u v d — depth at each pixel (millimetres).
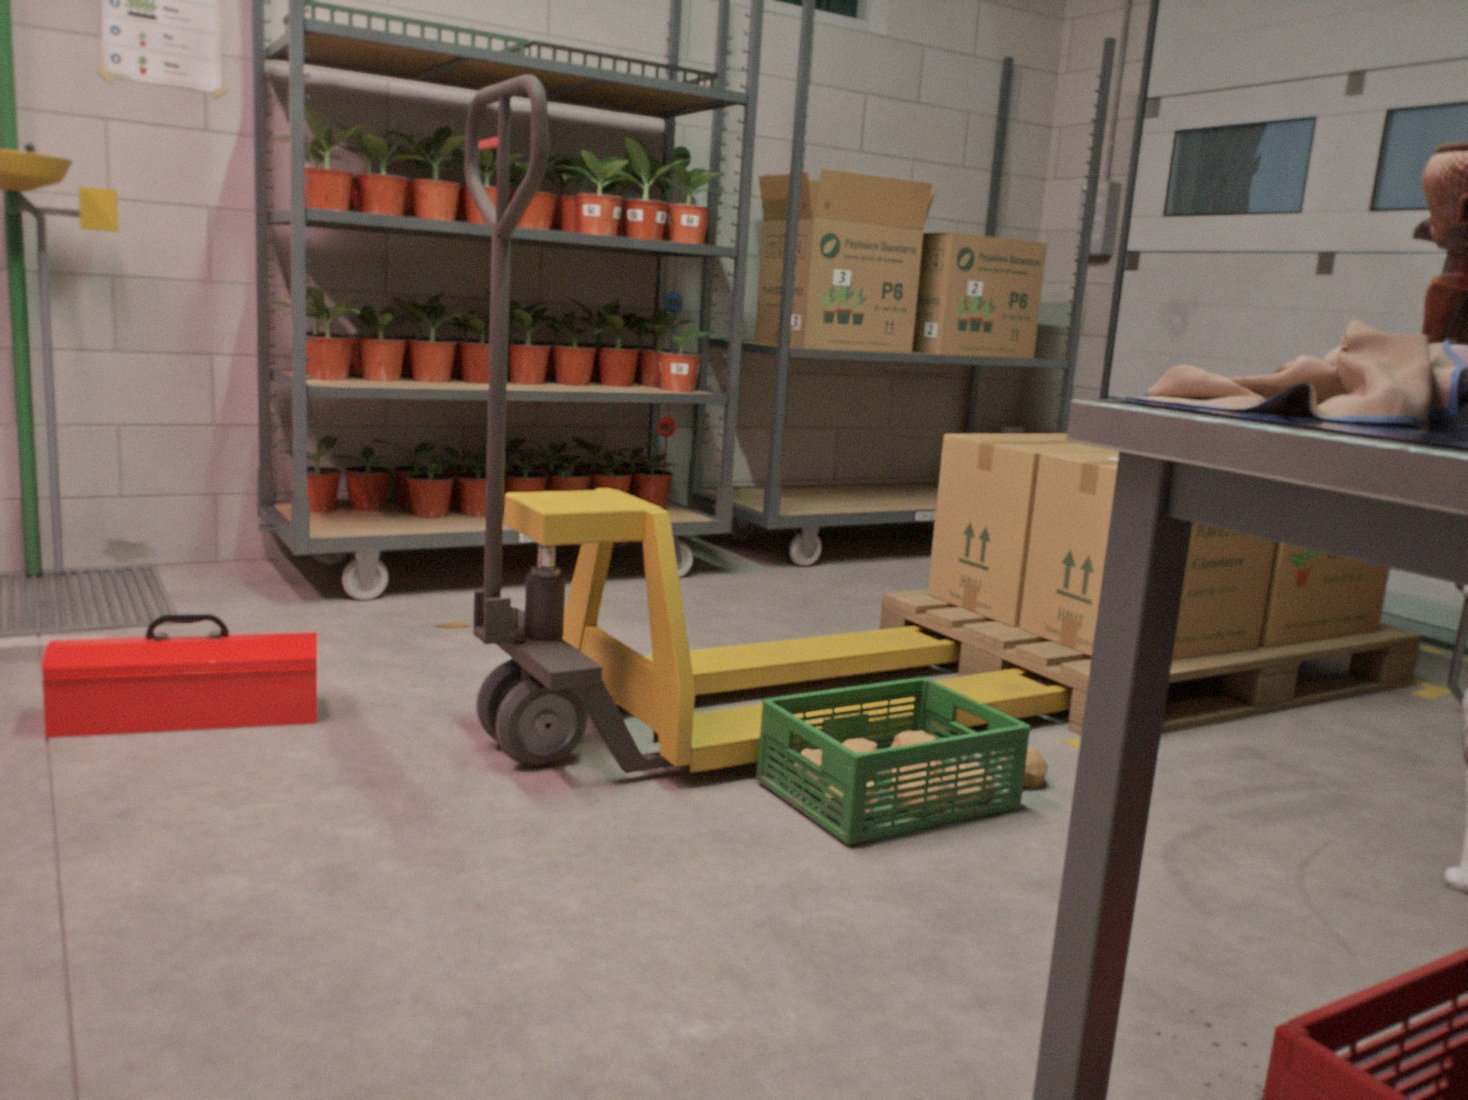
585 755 2344
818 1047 1476
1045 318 5059
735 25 4147
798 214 3771
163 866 1806
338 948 1620
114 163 3288
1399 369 764
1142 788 842
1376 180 3718
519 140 3847
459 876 1837
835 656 2821
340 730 2386
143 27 3254
